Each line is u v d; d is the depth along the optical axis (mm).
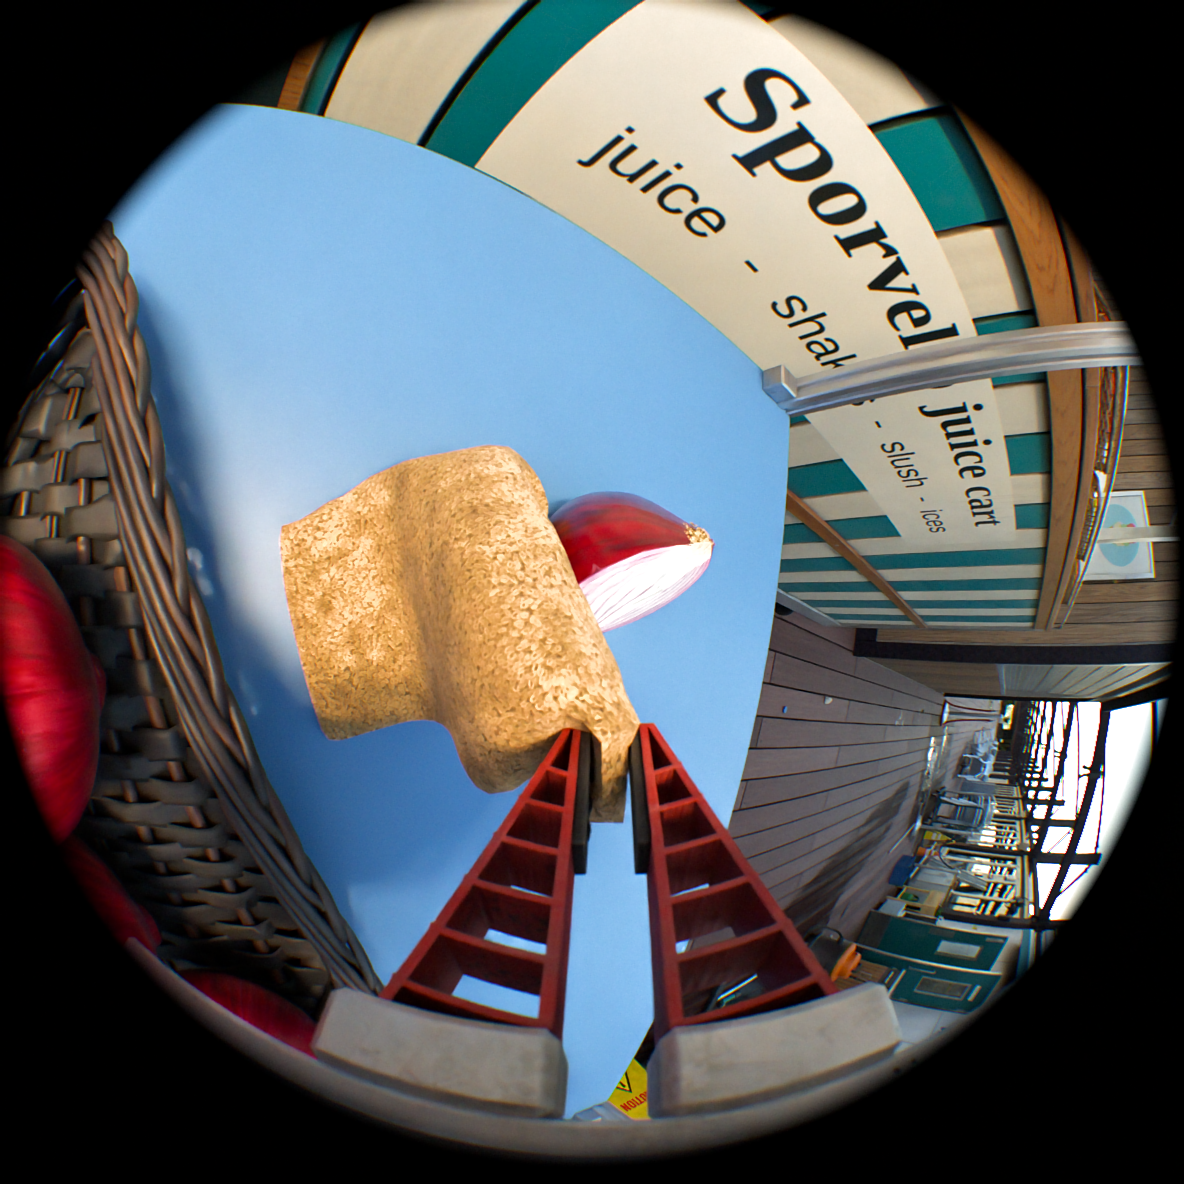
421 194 149
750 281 317
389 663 144
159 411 97
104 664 79
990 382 293
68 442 67
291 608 125
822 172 185
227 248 102
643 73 146
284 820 82
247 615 120
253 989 69
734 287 330
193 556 108
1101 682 1539
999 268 174
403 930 139
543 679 82
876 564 892
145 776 84
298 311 125
